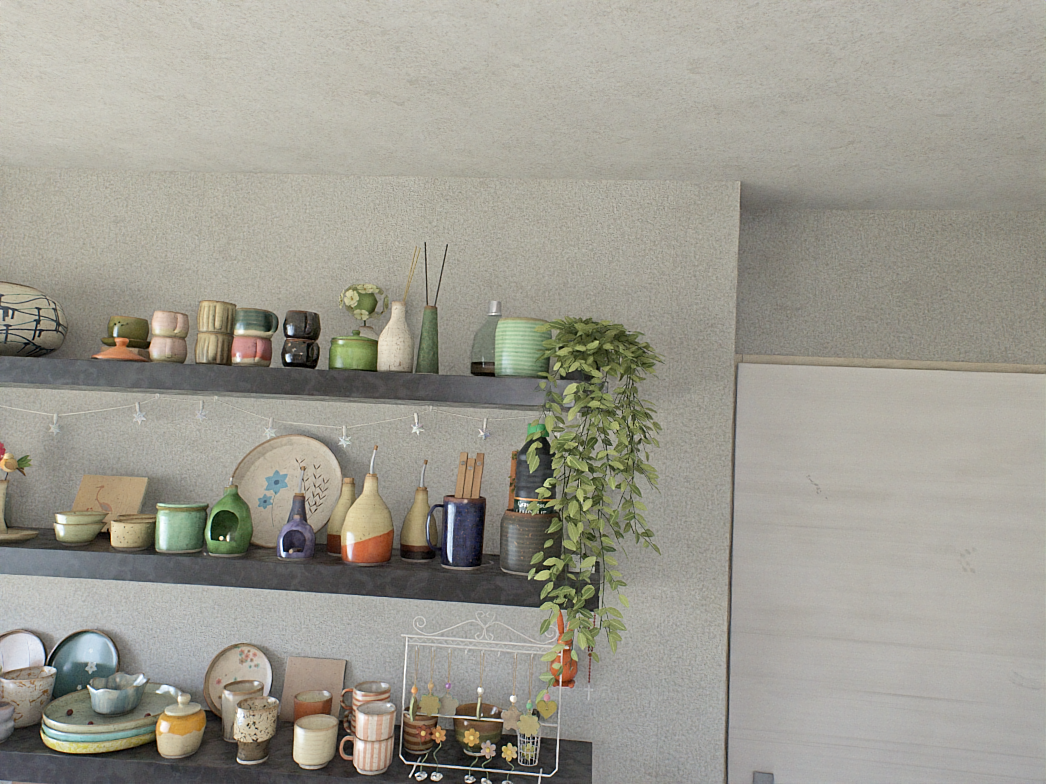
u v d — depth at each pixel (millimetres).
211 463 1707
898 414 1731
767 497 1745
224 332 1512
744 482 1753
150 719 1475
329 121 1431
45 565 1453
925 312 1764
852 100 1249
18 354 1605
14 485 1747
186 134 1538
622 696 1585
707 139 1426
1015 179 1569
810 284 1793
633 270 1646
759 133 1390
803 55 1116
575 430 1633
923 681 1687
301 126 1462
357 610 1651
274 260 1726
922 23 1026
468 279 1680
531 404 1385
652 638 1587
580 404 1313
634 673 1586
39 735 1509
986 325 1749
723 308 1621
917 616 1697
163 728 1420
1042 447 1697
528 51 1137
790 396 1756
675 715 1572
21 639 1713
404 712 1428
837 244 1794
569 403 1379
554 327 1361
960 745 1671
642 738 1575
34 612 1721
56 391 1754
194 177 1759
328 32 1115
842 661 1705
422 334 1466
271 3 1050
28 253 1784
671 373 1622
